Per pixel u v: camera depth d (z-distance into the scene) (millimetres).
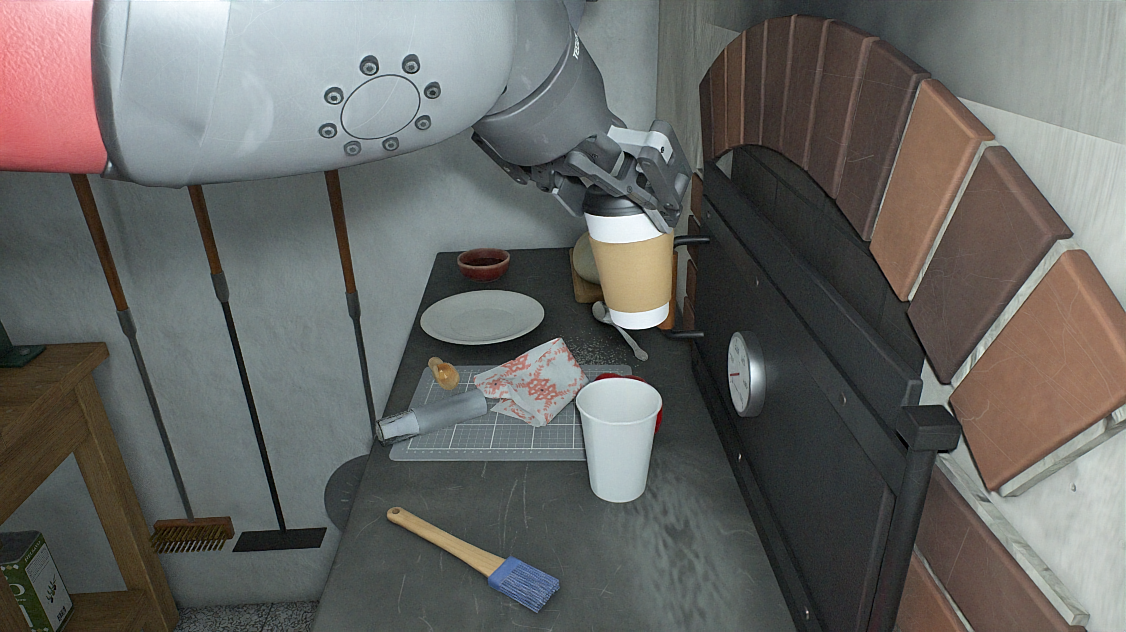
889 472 416
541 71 340
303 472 1717
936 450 385
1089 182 298
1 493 1287
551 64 342
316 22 156
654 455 837
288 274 1494
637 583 664
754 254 679
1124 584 289
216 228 1445
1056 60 314
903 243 427
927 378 429
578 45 365
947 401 408
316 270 1492
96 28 137
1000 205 336
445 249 1481
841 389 479
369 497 784
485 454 843
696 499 766
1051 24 316
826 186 537
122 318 1418
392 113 183
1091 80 295
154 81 146
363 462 1592
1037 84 326
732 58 779
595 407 785
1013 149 344
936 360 396
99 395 1563
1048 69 319
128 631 1662
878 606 440
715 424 866
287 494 1743
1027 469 333
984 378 354
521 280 1323
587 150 410
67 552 1796
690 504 760
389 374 1607
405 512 747
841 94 505
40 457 1386
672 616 630
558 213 1455
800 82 582
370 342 1570
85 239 1444
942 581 400
